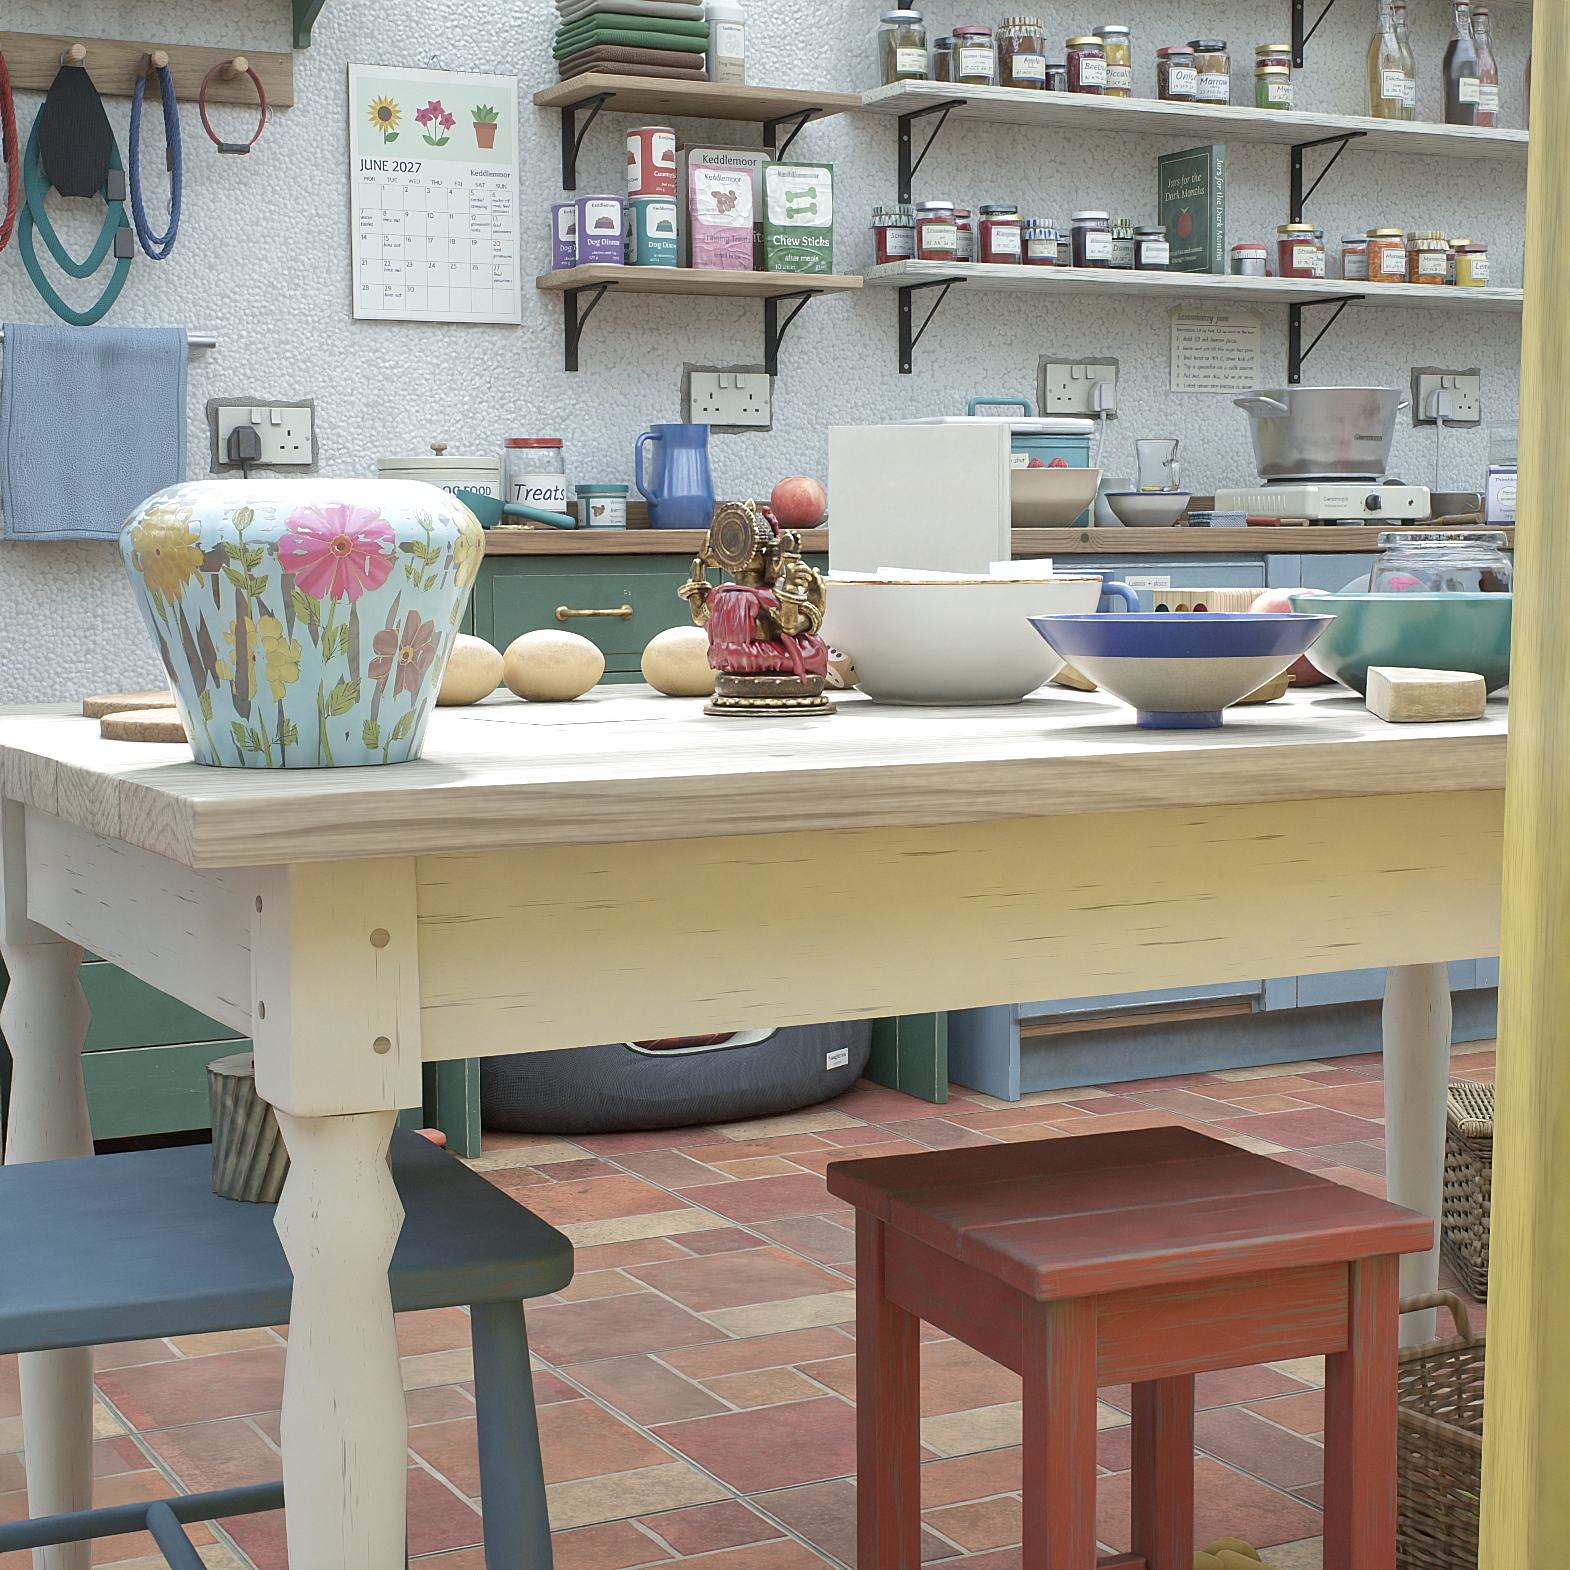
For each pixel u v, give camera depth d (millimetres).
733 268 4358
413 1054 1391
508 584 3869
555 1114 4027
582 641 2055
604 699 2082
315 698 1435
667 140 4269
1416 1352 2459
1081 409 4867
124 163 4069
